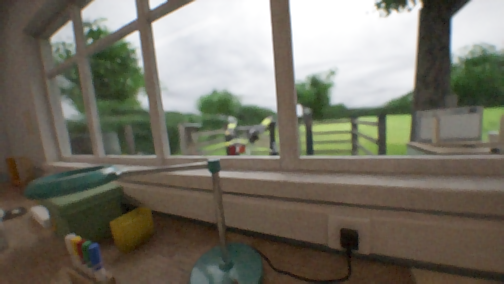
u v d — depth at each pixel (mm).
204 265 401
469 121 1619
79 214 515
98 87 13367
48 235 606
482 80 26421
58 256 491
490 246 279
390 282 335
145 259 462
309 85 40113
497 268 277
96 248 335
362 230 354
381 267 373
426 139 1782
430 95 2780
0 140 1547
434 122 1532
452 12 2491
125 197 736
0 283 393
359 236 358
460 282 313
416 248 327
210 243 510
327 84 38527
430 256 319
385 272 359
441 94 2707
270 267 406
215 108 33133
